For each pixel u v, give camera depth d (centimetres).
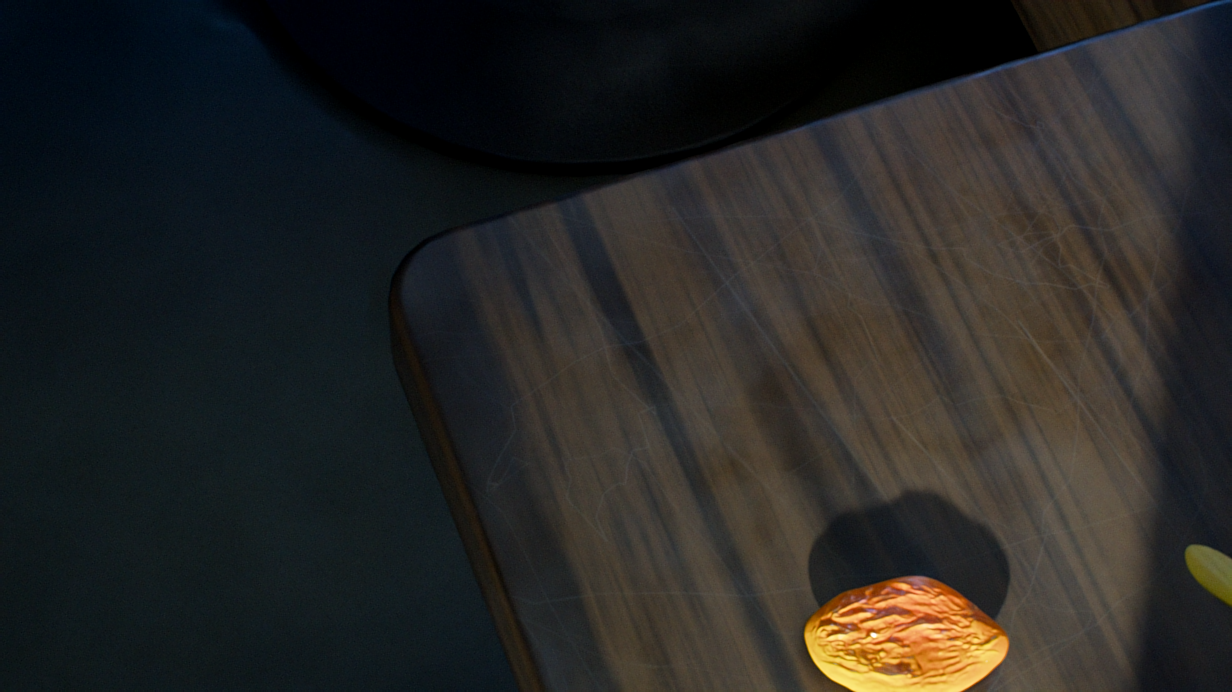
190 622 139.9
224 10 159.0
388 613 140.5
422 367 62.9
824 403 62.7
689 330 63.6
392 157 154.4
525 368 62.9
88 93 155.7
